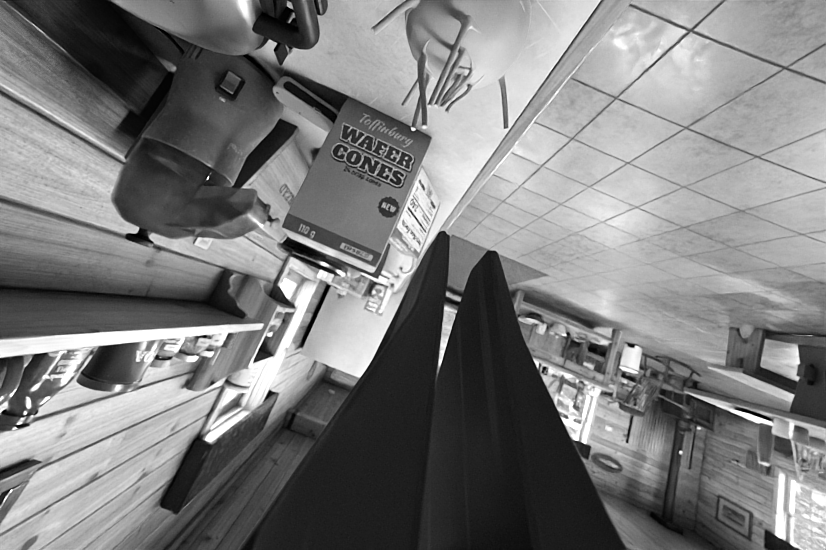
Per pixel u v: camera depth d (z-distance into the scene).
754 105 1.215
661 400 7.555
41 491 0.797
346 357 2.999
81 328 0.495
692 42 1.095
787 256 1.944
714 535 6.833
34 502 0.793
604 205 2.122
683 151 1.502
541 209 2.480
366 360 3.016
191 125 0.453
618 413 7.411
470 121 0.434
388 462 0.052
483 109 0.405
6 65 0.442
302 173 0.767
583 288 3.835
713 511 6.973
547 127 1.673
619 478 7.156
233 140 0.488
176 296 0.951
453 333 0.102
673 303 3.233
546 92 0.346
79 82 0.518
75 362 0.596
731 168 1.499
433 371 0.066
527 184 2.233
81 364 0.609
